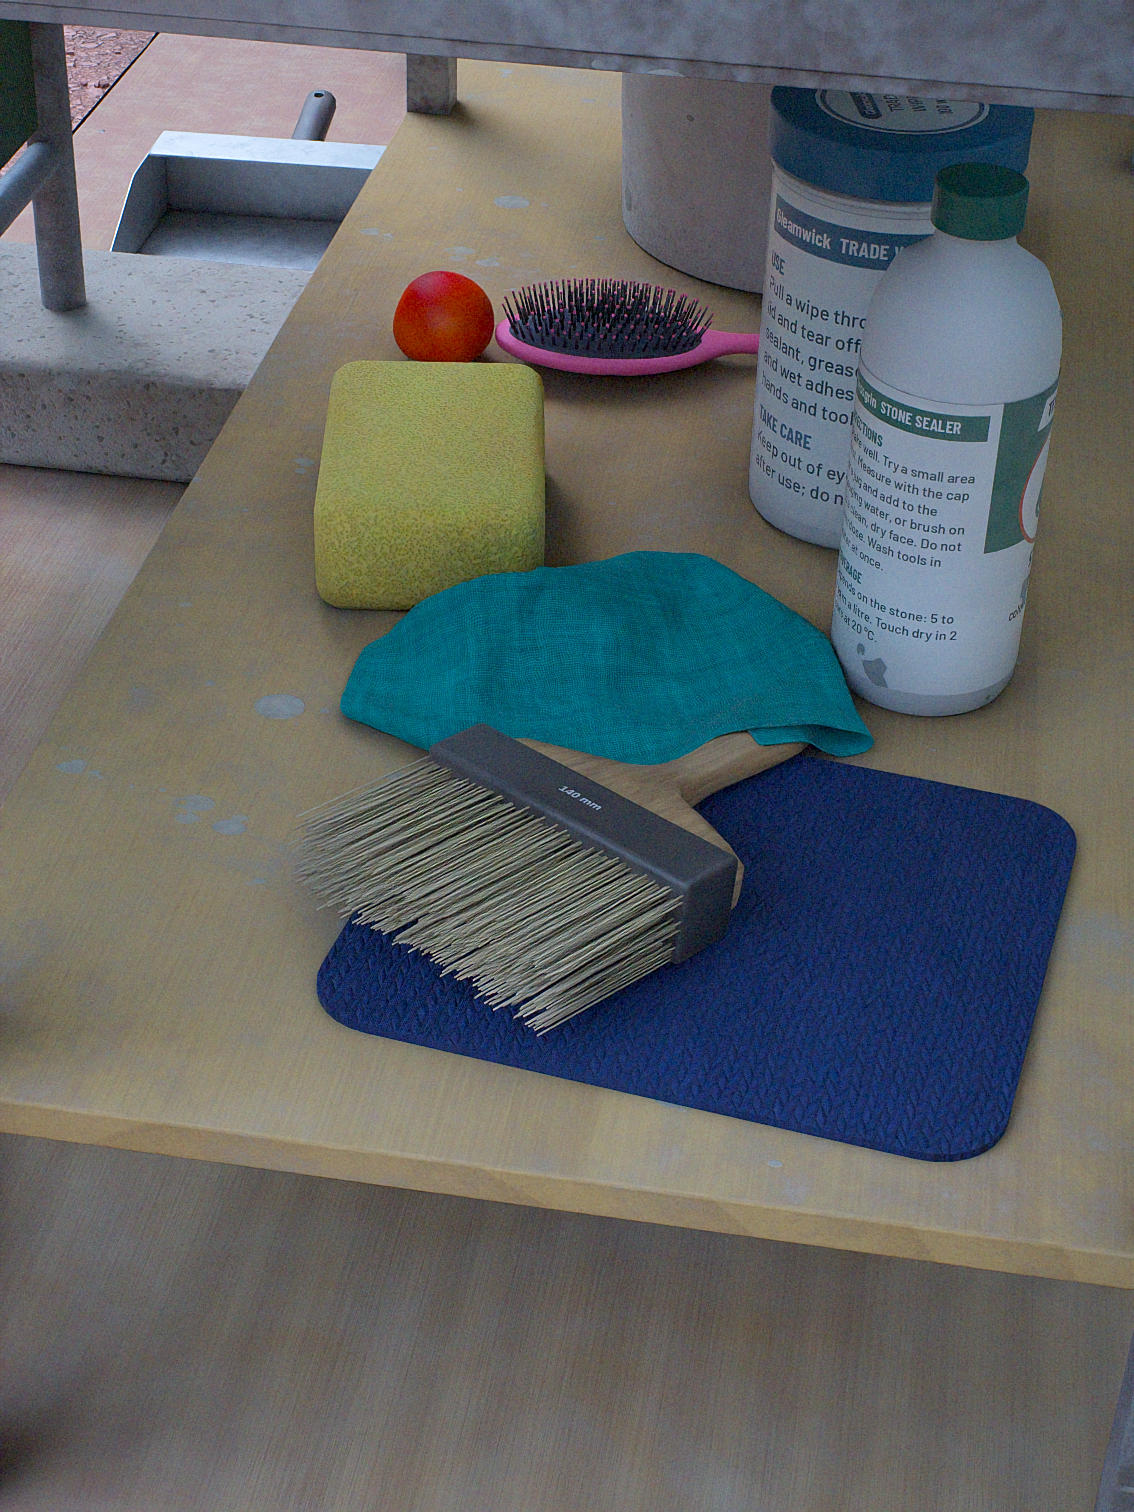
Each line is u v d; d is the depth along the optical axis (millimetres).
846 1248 954
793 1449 1161
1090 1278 942
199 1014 1026
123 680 1216
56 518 1810
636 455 1407
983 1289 1242
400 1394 1180
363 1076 999
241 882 1095
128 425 1825
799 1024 1024
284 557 1311
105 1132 984
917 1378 1196
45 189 1827
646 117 1567
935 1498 1141
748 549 1329
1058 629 1274
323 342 1508
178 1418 1166
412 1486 1138
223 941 1063
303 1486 1137
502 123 1787
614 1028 1019
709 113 1522
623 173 1634
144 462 1840
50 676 1649
